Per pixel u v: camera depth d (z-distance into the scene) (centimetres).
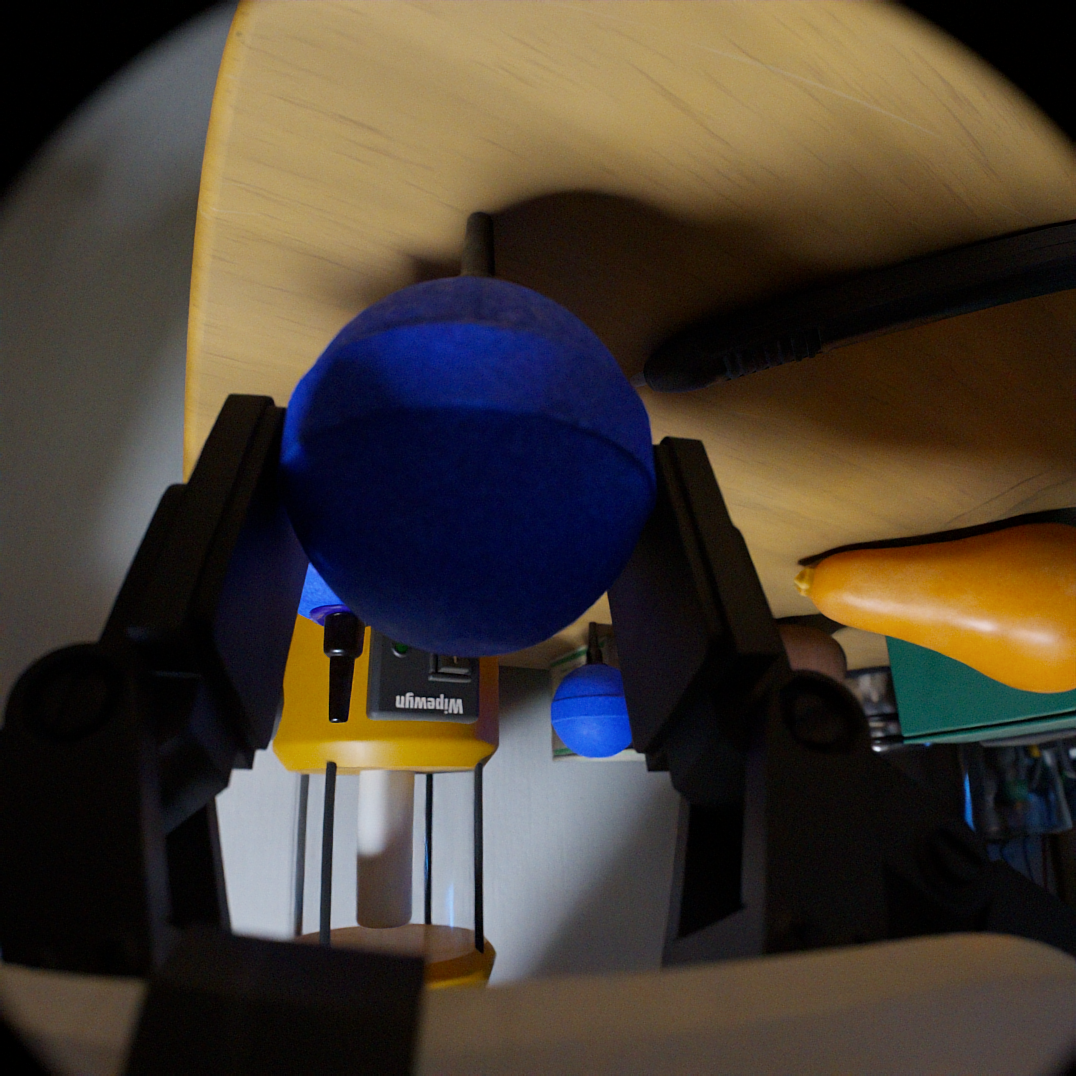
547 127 8.3
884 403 15.2
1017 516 22.0
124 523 35.3
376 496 6.1
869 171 8.9
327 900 22.8
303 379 6.7
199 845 6.3
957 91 7.4
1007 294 9.9
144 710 5.1
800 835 5.4
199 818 6.5
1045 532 20.6
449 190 9.3
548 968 41.4
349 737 24.1
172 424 38.3
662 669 7.9
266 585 7.4
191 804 6.3
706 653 6.6
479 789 27.3
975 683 29.3
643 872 47.7
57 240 36.8
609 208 9.7
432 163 8.8
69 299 36.5
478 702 26.2
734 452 17.4
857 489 19.7
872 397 14.9
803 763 5.9
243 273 10.5
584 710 30.2
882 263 10.8
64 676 5.0
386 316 6.5
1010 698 27.7
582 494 6.5
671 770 7.9
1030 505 21.0
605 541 7.0
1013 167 8.5
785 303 11.5
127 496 35.7
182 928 5.8
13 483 32.3
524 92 7.8
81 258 37.5
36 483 33.0
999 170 8.6
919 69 7.1
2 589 30.7
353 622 14.4
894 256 10.6
